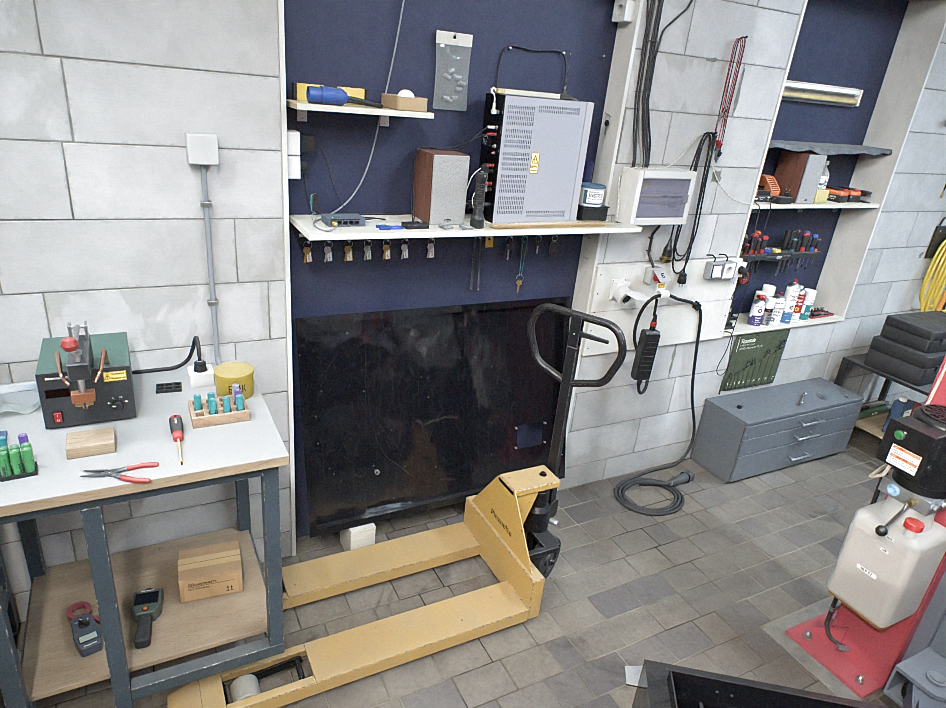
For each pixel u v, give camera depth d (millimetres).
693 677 1104
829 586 2089
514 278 2601
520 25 2197
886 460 1821
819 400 3434
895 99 3247
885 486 1920
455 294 2502
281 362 2175
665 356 3063
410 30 2039
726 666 2216
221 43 1734
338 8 1920
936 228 3676
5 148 1613
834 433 3524
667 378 3135
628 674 1202
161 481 1489
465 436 2667
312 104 1815
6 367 1805
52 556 2079
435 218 2135
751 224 3264
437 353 2530
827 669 2244
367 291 2326
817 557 2805
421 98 1951
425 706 1970
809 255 3362
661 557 2709
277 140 1894
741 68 2585
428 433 2582
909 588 1914
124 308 1884
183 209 1852
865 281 3578
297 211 2099
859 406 3531
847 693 2161
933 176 3478
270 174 1923
